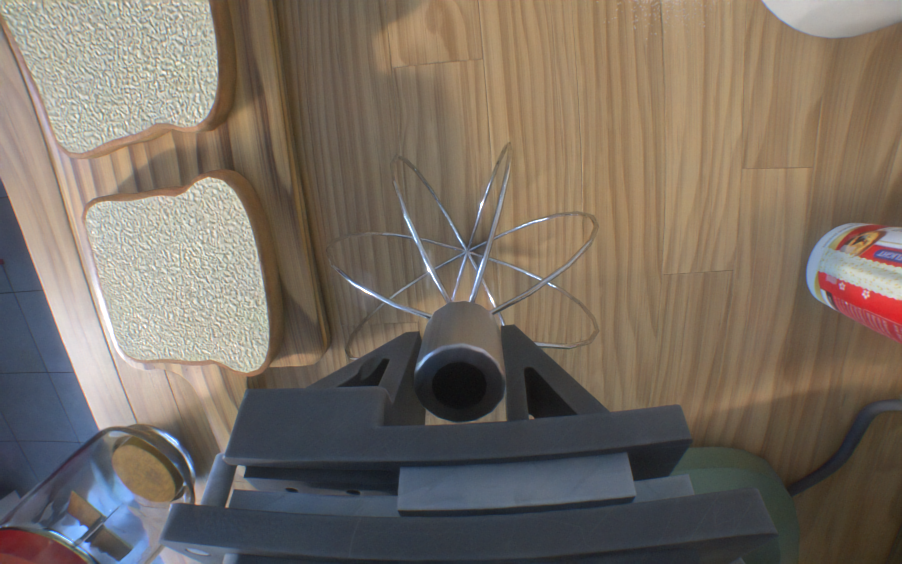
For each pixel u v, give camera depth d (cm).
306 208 22.4
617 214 21.4
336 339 24.6
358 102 20.6
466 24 19.1
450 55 19.6
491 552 6.0
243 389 24.6
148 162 20.7
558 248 22.1
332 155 21.5
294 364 23.8
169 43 17.6
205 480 29.3
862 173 19.5
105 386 27.4
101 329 25.9
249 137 20.1
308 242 22.3
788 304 22.1
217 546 6.4
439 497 7.0
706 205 20.8
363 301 23.8
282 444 7.8
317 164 21.7
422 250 13.1
